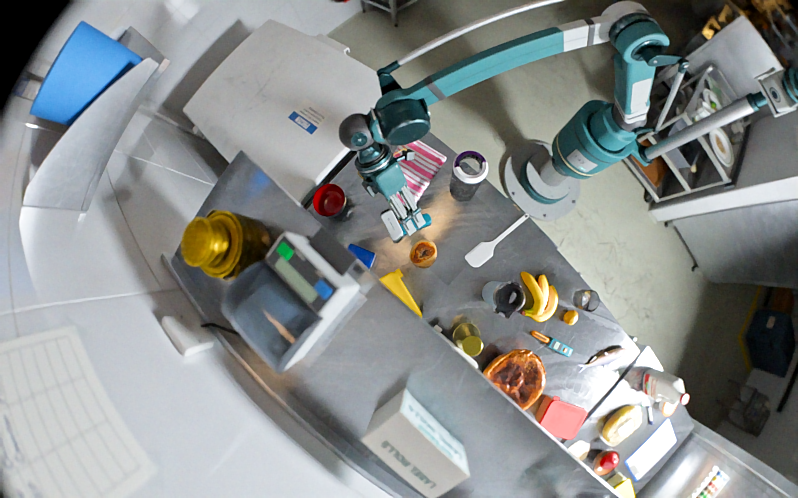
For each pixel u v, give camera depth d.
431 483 0.373
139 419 0.187
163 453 0.188
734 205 0.970
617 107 0.716
